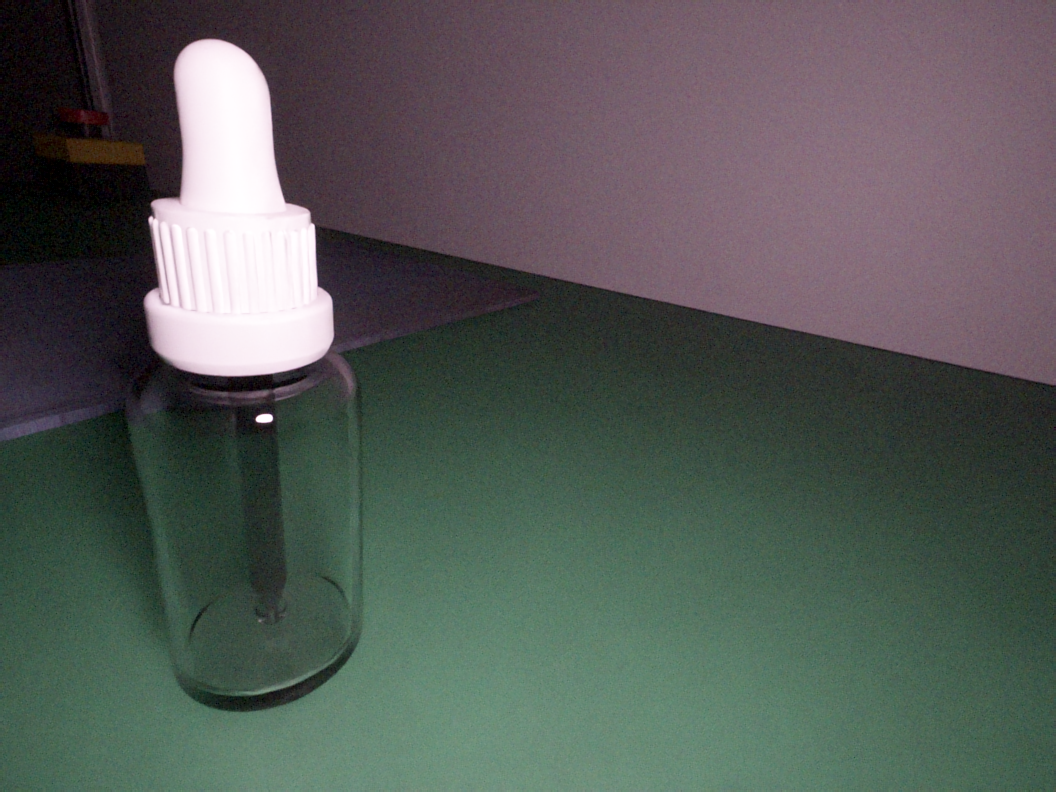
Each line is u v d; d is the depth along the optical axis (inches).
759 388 10.46
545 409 8.67
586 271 17.01
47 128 35.49
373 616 4.65
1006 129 11.61
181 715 3.74
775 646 4.79
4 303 10.12
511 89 16.54
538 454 7.37
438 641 4.48
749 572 5.63
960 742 4.15
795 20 12.78
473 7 16.40
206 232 2.79
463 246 18.95
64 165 22.15
